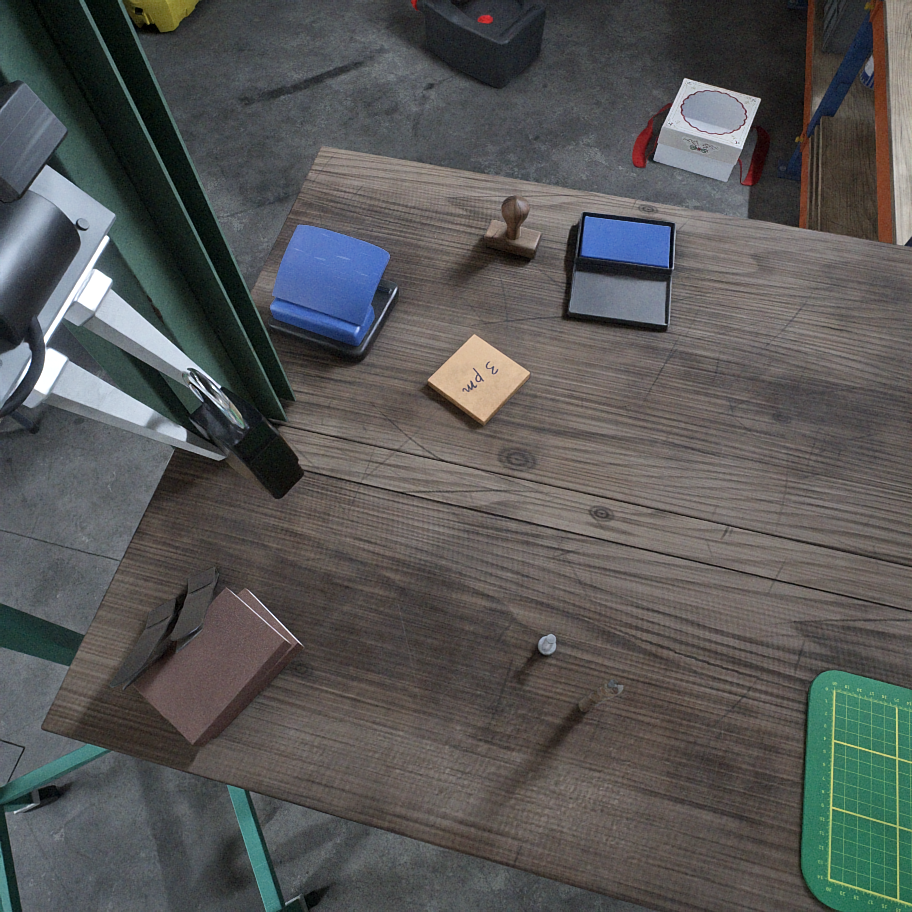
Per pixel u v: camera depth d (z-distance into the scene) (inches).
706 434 26.77
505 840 20.70
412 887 52.81
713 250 30.92
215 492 25.90
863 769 21.33
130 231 16.54
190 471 26.30
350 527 25.22
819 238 31.16
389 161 33.68
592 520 25.23
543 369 28.19
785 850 20.51
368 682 22.78
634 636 23.35
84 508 67.13
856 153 74.77
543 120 91.18
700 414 27.17
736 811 20.98
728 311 29.39
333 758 21.76
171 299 18.87
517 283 30.20
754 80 94.30
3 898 46.00
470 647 23.25
